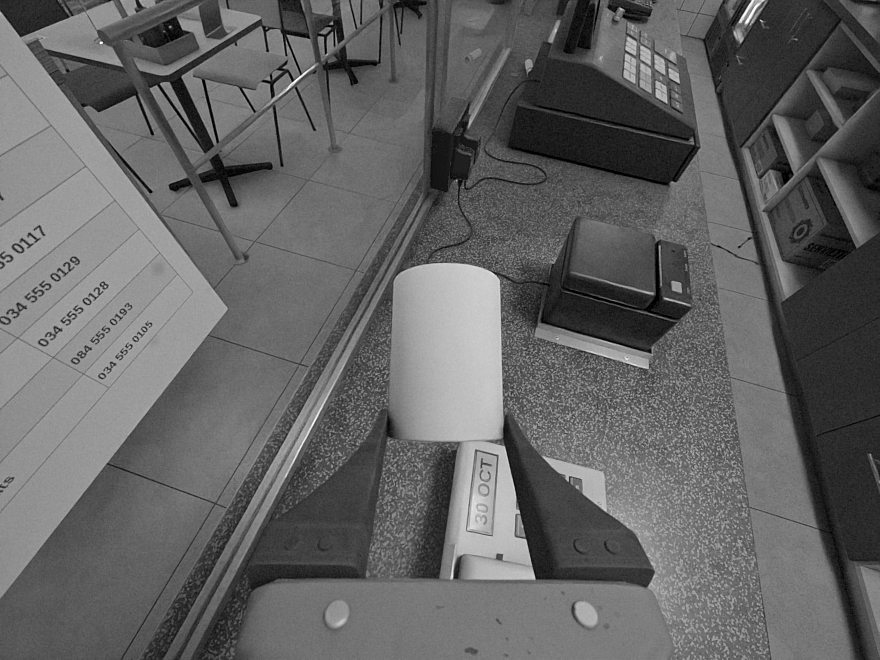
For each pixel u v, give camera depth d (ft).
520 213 2.589
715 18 12.915
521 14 4.752
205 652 1.234
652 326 1.804
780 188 7.370
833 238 6.071
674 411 1.844
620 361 1.980
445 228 2.450
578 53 2.508
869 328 4.589
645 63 2.782
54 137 0.494
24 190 0.480
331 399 1.738
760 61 9.006
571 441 1.720
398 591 0.296
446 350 0.509
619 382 1.911
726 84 10.454
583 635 0.277
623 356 1.993
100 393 0.660
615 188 2.833
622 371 1.949
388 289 2.134
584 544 0.361
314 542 0.347
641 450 1.723
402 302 0.556
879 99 5.605
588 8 2.383
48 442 0.599
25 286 0.510
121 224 0.611
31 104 0.463
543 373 1.907
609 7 4.912
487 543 1.296
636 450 1.721
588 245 1.799
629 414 1.818
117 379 0.684
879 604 3.830
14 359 0.522
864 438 4.279
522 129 2.864
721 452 1.746
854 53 7.004
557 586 0.307
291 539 0.346
